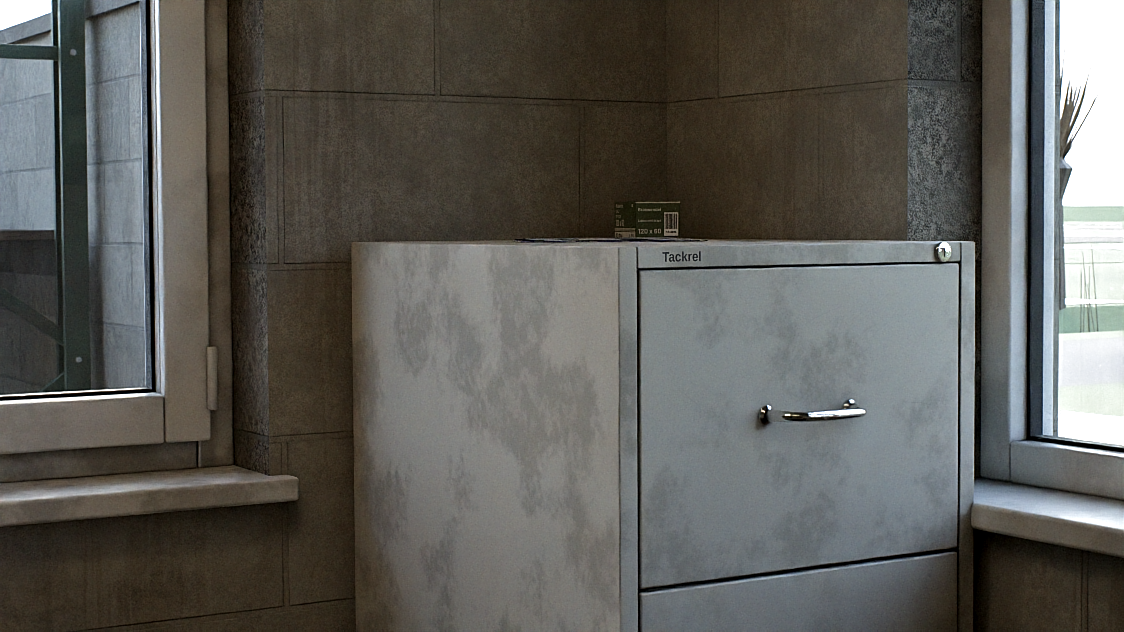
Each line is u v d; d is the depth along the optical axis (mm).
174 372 2337
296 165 2312
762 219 2417
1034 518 1976
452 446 2113
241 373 2380
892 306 1987
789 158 2365
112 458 2322
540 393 1940
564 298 1893
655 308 1828
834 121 2287
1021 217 2204
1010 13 2184
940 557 2037
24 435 2241
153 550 2235
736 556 1891
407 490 2215
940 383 2027
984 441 2242
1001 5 2195
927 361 2016
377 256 2267
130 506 2187
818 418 1884
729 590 1888
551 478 1925
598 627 1855
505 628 2019
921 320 2009
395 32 2376
